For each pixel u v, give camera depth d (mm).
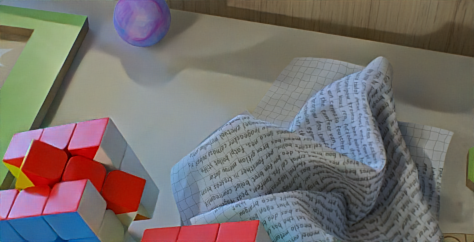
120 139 390
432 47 550
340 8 546
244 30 535
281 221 382
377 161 410
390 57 517
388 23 545
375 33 553
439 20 532
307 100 488
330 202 411
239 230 344
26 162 367
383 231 425
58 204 355
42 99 479
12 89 484
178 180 426
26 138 398
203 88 499
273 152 407
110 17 545
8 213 364
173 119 482
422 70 508
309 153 407
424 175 438
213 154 407
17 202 367
